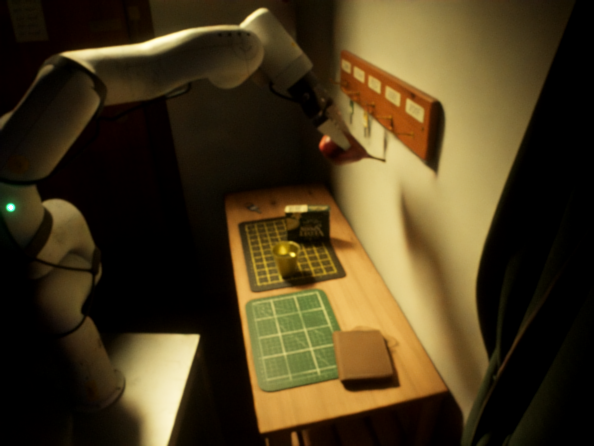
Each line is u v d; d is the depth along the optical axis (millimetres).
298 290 939
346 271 990
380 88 814
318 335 821
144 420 842
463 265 643
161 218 1773
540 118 303
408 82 735
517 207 352
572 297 320
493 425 408
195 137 1650
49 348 777
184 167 1701
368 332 800
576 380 282
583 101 274
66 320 739
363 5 878
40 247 679
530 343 364
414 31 684
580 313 282
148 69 633
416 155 747
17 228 647
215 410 1178
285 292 935
